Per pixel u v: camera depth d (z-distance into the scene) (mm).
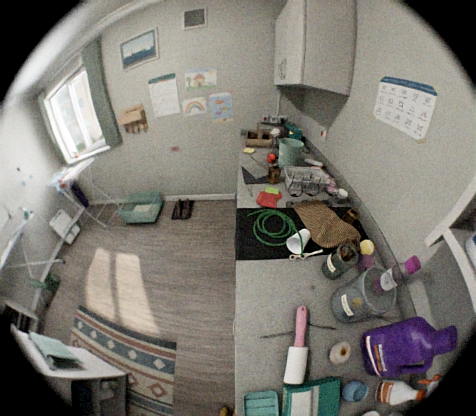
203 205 2023
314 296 396
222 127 1405
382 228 481
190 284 1262
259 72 1005
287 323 345
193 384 613
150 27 541
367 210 576
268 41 776
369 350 205
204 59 896
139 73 877
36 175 839
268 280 447
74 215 1743
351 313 272
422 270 247
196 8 483
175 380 614
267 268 477
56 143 1039
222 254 1502
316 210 655
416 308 222
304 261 488
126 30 474
